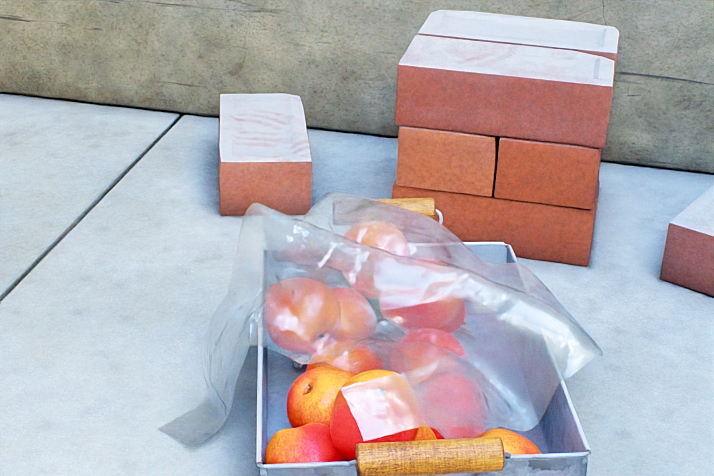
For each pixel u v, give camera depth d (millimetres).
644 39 1572
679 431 1104
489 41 1418
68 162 1607
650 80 1595
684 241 1327
